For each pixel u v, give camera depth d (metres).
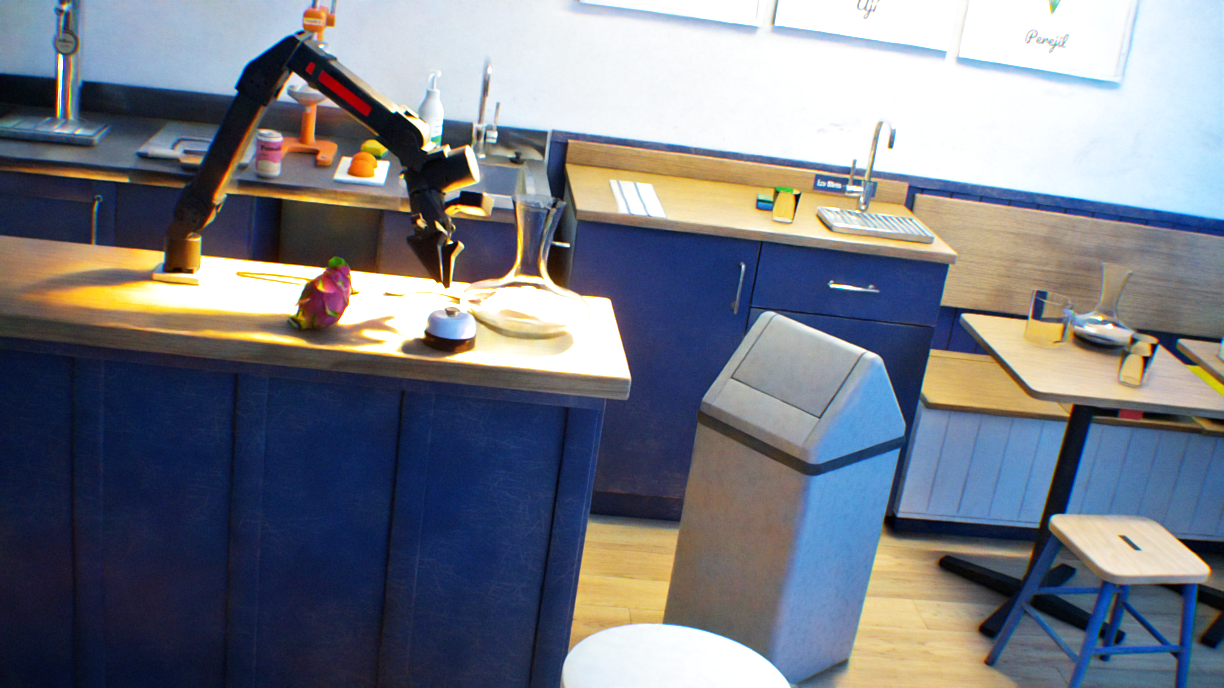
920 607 3.855
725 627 3.328
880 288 3.896
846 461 3.153
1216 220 4.479
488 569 2.424
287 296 2.339
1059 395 3.407
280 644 2.444
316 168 3.753
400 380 2.283
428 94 4.053
